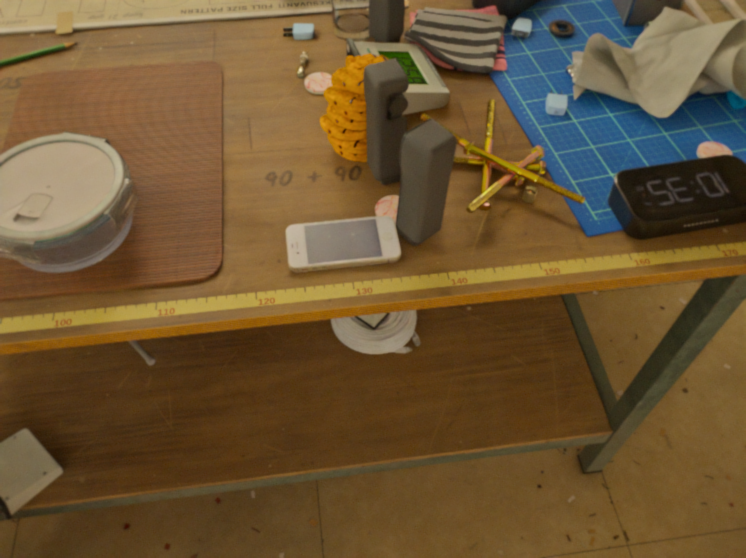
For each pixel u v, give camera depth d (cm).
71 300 65.4
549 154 78.7
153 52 90.7
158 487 112.8
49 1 97.2
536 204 74.1
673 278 69.3
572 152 78.9
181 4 97.1
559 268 68.5
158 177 75.4
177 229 70.7
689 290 165.7
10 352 63.6
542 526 130.1
